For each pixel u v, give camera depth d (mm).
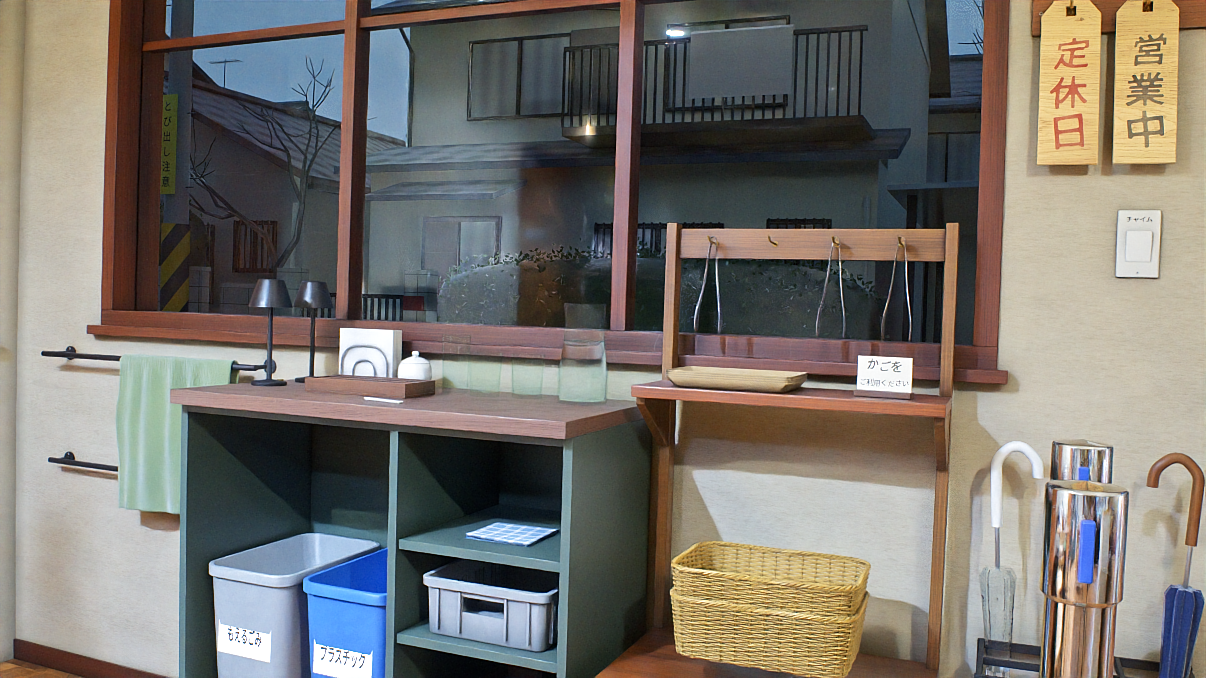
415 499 1909
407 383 1995
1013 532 1832
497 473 2215
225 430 2149
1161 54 1693
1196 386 1712
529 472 2196
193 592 2077
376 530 2354
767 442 2009
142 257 2787
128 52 2708
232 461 2172
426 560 1954
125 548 2699
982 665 1825
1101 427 1772
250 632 2038
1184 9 1700
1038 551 1815
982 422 1851
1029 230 1815
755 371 1927
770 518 2009
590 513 1795
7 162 2803
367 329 2263
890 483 1917
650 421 1923
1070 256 1789
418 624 1921
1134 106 1708
